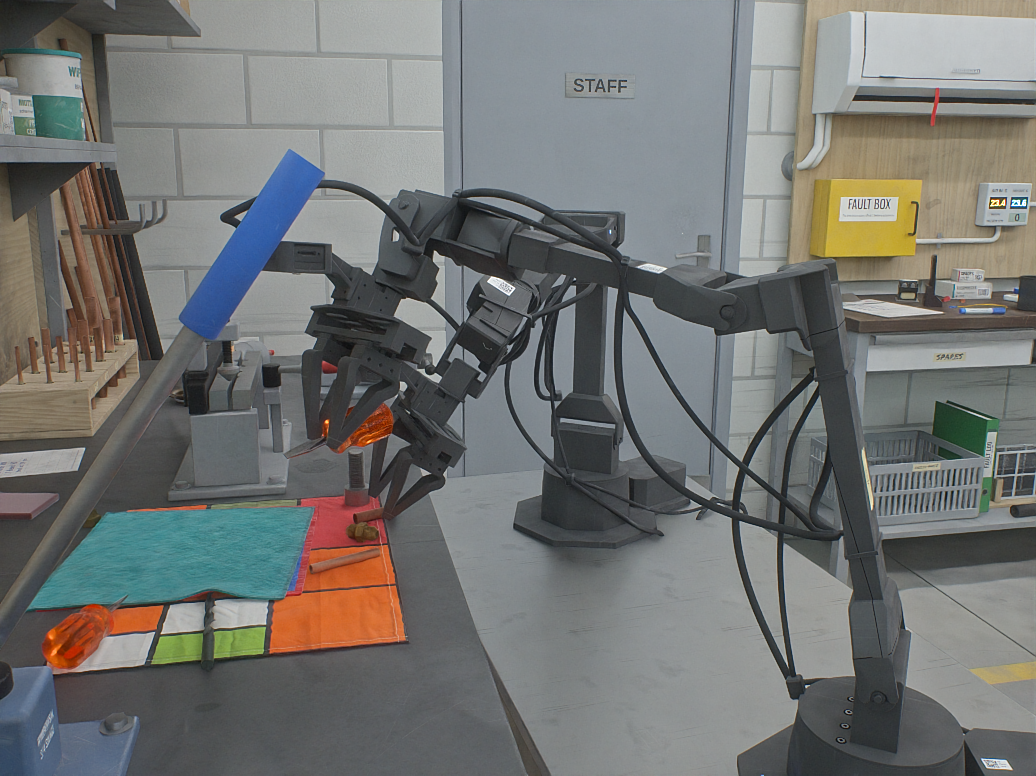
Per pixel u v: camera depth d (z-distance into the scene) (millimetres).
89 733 654
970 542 3317
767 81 2943
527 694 920
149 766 638
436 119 2758
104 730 655
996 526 2902
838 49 2768
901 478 3000
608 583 1164
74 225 1927
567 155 2877
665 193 2969
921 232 3106
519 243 772
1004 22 2796
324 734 675
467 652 789
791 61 2945
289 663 770
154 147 2616
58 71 1628
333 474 1236
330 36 2647
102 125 2448
